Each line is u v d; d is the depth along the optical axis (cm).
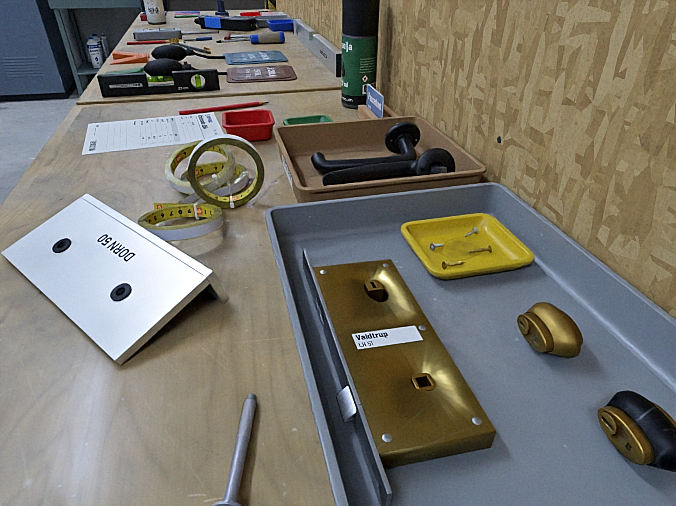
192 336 38.5
